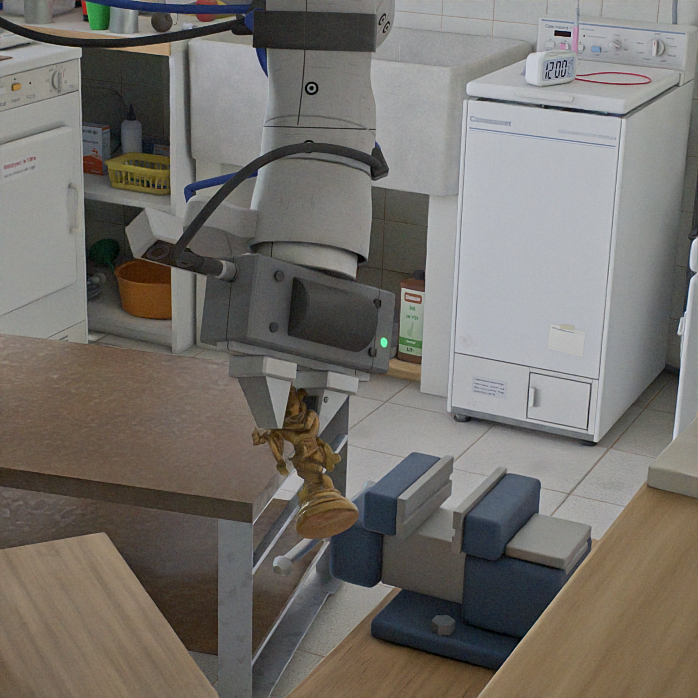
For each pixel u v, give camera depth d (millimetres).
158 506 2611
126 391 3000
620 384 4005
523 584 1267
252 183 4495
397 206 4681
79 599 1484
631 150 3717
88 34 4247
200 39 4200
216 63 4171
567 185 3745
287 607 2849
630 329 3999
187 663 1384
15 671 1364
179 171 4307
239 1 1032
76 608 1468
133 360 3156
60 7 4507
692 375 2618
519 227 3830
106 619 1451
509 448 3917
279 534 2740
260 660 2901
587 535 1306
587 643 458
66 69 4135
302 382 987
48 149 4069
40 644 1406
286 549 3026
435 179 3996
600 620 470
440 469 1346
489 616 1290
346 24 960
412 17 4485
